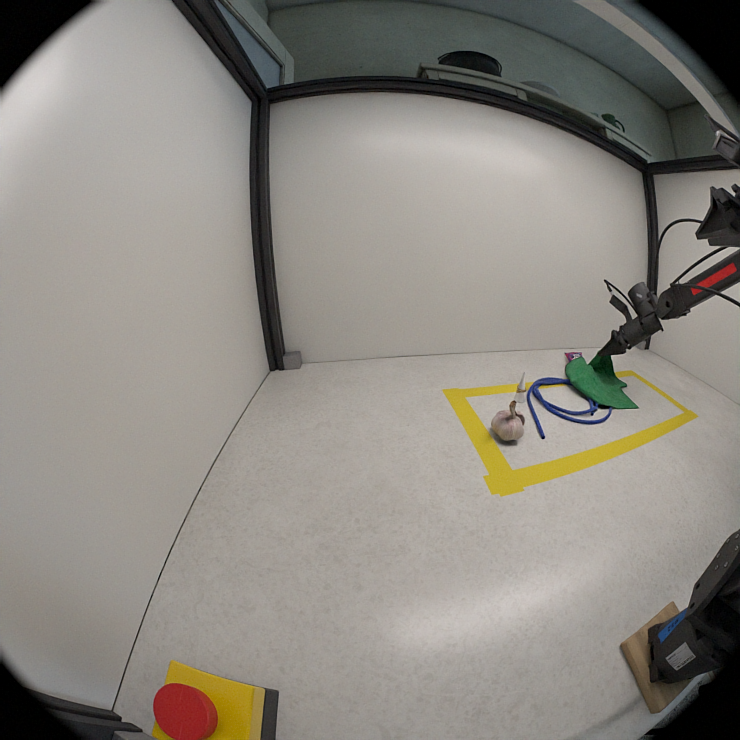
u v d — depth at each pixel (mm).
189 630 135
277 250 620
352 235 614
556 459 328
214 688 69
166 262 269
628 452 293
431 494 312
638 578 120
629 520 190
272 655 132
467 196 573
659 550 131
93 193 119
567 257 627
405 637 153
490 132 485
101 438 162
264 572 217
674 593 77
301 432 451
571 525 222
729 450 170
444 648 136
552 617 133
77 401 137
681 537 124
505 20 459
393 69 771
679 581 83
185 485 289
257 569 219
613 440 330
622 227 562
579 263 631
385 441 418
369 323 703
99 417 163
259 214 553
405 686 107
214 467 367
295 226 598
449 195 573
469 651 128
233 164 409
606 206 540
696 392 376
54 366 112
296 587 204
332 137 503
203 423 363
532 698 68
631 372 546
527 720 51
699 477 175
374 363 707
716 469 163
